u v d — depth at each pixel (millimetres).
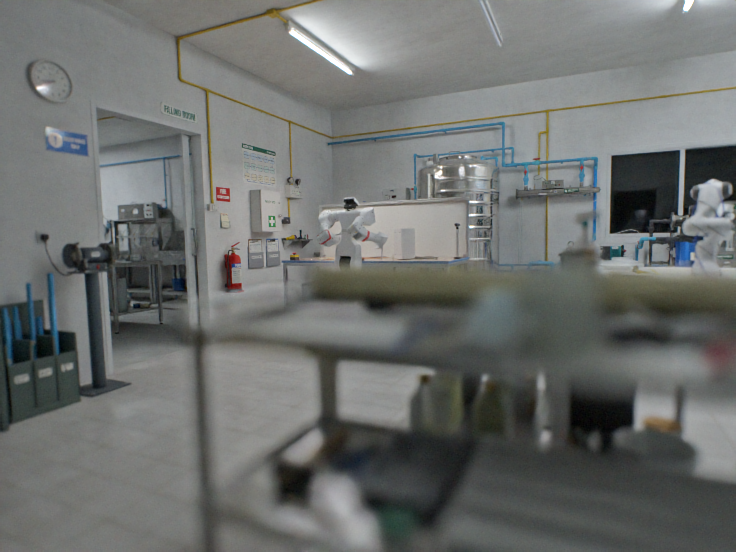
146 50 3818
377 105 6322
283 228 5623
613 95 5131
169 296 8308
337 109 6519
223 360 3952
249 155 5024
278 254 5507
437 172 5019
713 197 2935
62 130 3208
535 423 1967
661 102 4948
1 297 2888
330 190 6660
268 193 5097
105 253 3280
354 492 962
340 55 4591
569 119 5337
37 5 3048
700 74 4784
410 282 1078
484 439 1060
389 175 6333
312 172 6207
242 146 4917
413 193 6209
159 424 2594
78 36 3301
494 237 5123
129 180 8498
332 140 6659
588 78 5221
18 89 2955
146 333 5182
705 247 2898
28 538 1608
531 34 4192
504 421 1605
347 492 962
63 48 3207
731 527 731
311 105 6156
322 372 1309
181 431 2493
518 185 5635
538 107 5466
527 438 1824
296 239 5618
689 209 4756
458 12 3752
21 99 2972
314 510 901
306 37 4077
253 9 3636
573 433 1864
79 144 3319
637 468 923
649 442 1467
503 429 1606
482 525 744
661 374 551
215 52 4453
